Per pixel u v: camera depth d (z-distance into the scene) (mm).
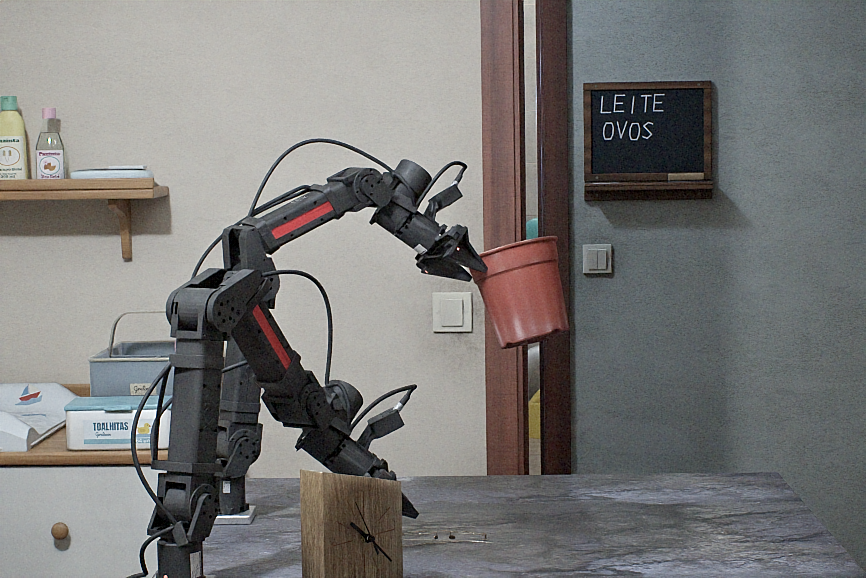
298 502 3222
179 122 3997
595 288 5507
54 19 3990
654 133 5454
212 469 2611
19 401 3931
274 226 3075
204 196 4007
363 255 4002
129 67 3992
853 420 5505
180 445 2600
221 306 2595
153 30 3983
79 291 4037
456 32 3955
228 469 3044
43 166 3928
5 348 4054
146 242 4021
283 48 3974
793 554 2779
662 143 5455
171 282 4026
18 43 3998
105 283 4033
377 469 2858
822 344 5491
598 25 5444
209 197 4007
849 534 5534
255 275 2650
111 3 3982
